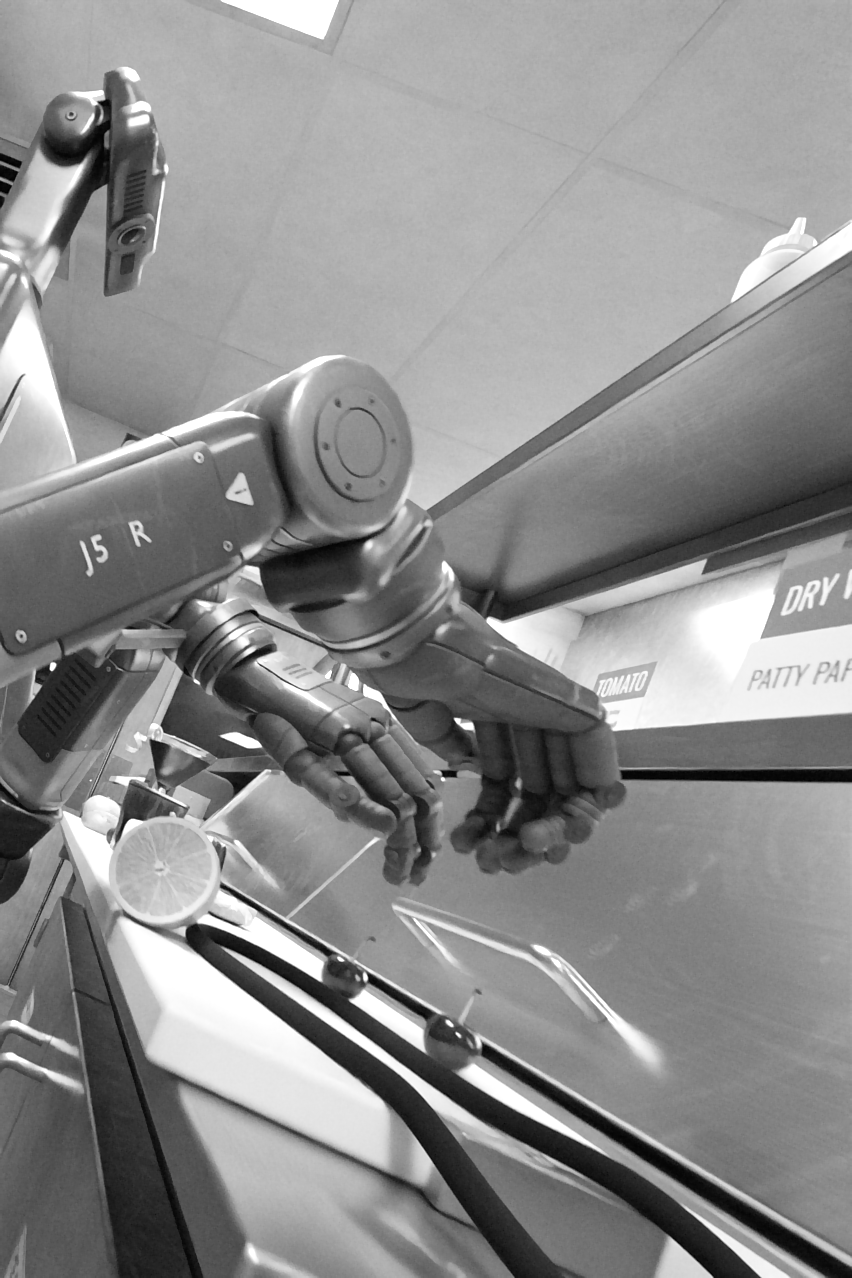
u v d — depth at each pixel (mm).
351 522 300
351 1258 195
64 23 2053
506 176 1938
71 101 633
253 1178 218
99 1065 589
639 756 657
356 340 2717
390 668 345
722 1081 369
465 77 1762
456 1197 233
